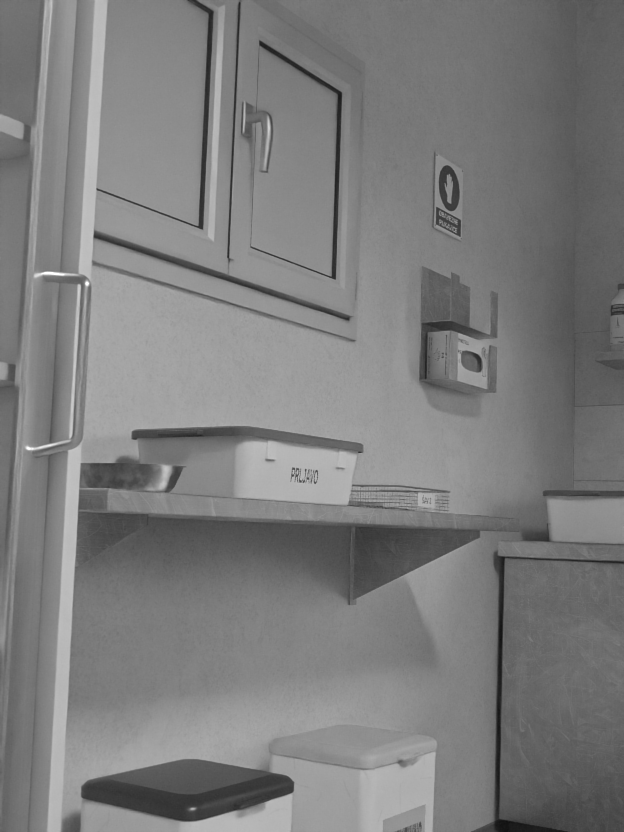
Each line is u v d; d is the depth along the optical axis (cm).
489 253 328.5
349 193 258.8
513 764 315.4
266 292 236.5
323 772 213.8
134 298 203.2
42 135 128.1
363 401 267.8
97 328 195.3
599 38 388.5
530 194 355.0
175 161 211.5
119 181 198.8
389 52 283.0
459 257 312.2
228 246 220.4
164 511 154.2
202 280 217.5
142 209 201.9
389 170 281.2
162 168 208.4
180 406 212.9
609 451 371.0
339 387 259.2
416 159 293.1
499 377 331.8
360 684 263.2
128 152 200.9
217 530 221.0
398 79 286.4
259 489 183.0
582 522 315.9
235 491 180.7
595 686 304.8
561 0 382.5
